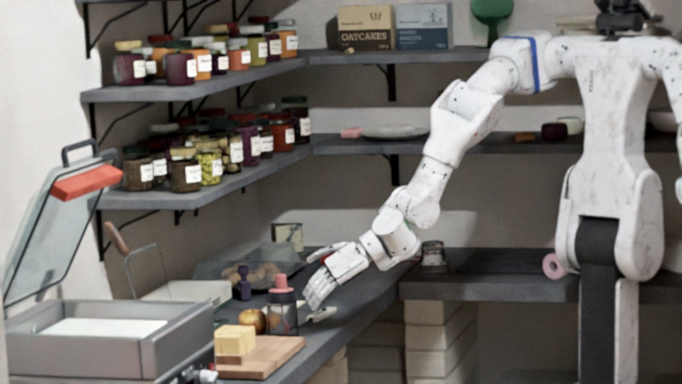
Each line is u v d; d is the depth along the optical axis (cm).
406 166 498.4
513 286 443.5
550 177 487.1
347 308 422.8
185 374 327.7
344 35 480.4
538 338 495.5
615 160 401.5
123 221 415.4
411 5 474.3
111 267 408.5
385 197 501.7
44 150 373.7
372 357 499.0
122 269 414.8
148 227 430.6
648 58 395.0
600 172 404.3
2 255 354.7
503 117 488.1
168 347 320.0
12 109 359.0
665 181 478.1
